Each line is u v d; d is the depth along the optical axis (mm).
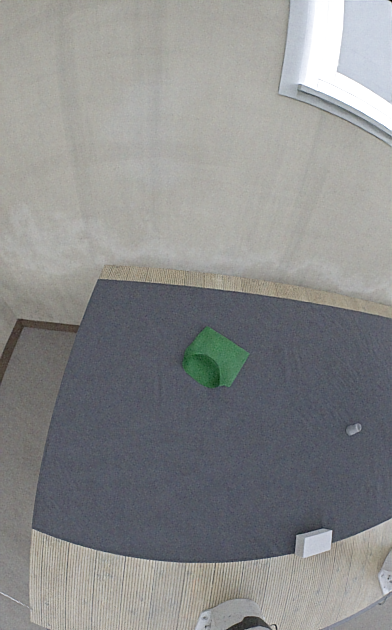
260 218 771
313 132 466
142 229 869
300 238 808
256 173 631
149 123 528
